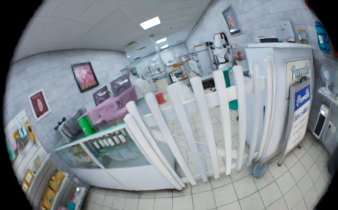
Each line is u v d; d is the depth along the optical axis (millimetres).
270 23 712
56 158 781
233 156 731
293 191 304
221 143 1287
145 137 593
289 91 445
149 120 574
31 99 479
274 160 714
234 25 1574
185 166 728
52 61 881
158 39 4693
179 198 838
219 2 1459
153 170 736
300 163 447
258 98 500
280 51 345
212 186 842
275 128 582
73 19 649
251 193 592
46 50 644
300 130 497
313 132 454
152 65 8917
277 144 673
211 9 1963
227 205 607
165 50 8359
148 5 1451
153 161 679
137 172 758
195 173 1053
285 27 478
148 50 6529
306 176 281
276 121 553
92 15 902
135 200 905
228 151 673
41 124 659
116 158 783
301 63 336
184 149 1447
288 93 452
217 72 448
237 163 764
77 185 899
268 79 447
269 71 426
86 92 1839
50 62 835
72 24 735
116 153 754
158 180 809
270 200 418
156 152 657
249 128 977
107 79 2726
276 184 502
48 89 855
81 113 776
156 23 2599
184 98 3194
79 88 1640
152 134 615
